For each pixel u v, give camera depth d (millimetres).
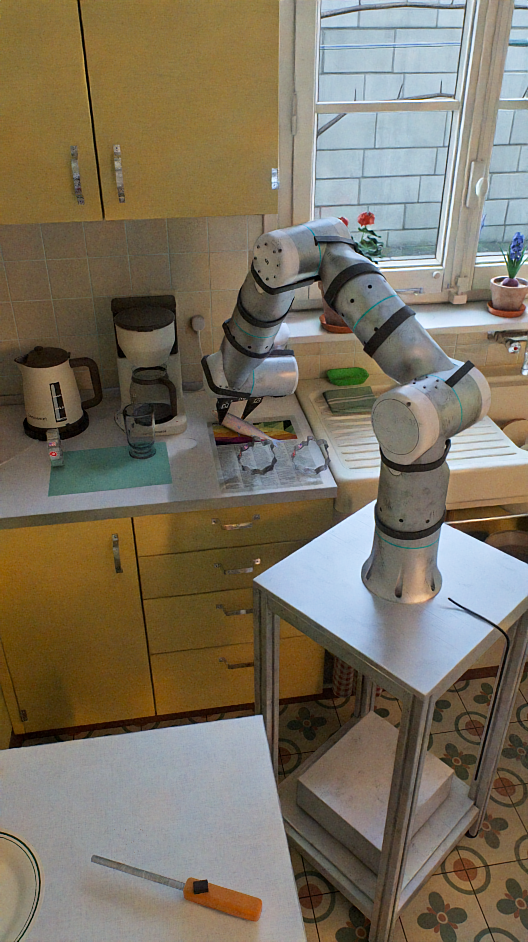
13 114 1474
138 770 1053
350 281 1282
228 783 1035
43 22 1402
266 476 1776
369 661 1244
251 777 1043
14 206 1565
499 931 1679
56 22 1405
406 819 1358
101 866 933
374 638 1279
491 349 2299
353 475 1754
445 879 1781
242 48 1479
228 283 2048
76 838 965
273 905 891
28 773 1050
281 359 1664
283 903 893
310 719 2194
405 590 1351
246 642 1996
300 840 1725
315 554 1484
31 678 1930
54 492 1719
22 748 1086
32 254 1921
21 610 1804
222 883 914
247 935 861
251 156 1590
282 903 893
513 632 1498
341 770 1761
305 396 2130
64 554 1737
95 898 899
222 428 1990
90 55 1443
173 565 1808
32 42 1416
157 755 1075
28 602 1795
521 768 2047
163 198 1606
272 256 1297
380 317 1261
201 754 1076
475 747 2107
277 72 1513
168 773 1049
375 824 1642
